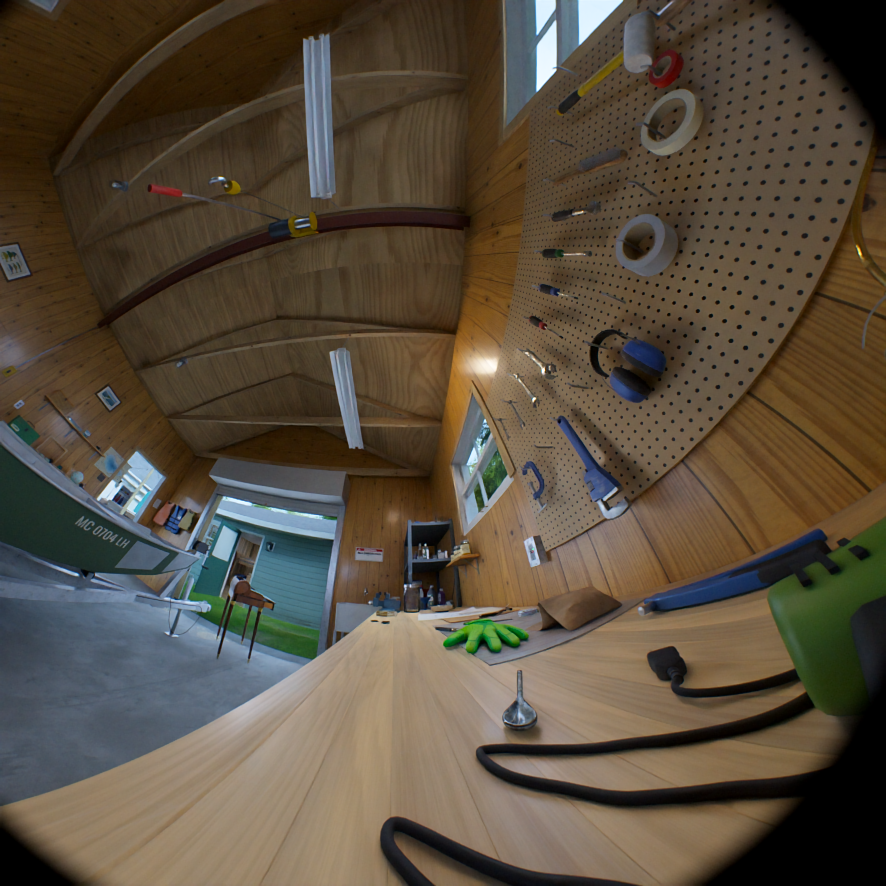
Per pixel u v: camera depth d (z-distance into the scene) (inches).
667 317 6.40
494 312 39.84
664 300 6.28
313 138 21.72
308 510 114.18
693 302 4.23
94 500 25.88
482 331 47.95
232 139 39.00
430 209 45.01
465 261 52.55
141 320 70.86
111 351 61.12
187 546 80.31
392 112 27.62
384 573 88.28
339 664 6.32
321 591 136.82
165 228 51.79
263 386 149.74
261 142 44.69
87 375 47.14
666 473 7.26
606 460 13.28
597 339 12.80
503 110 11.73
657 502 7.65
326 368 129.27
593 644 3.76
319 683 4.11
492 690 3.30
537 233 18.76
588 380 15.97
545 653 4.91
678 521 5.54
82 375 44.03
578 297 15.41
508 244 28.09
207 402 128.53
